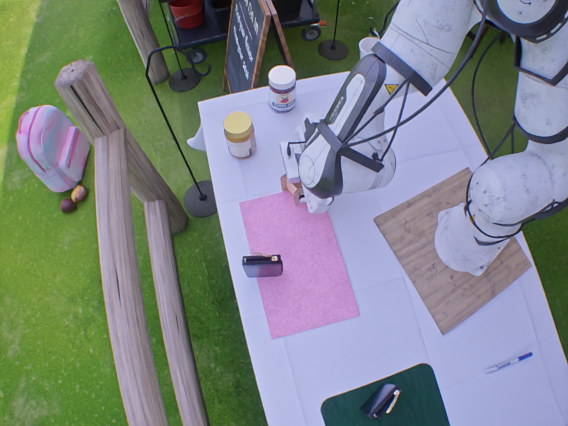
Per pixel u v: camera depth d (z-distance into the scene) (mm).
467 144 982
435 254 852
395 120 1014
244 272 858
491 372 744
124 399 700
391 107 1032
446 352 771
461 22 422
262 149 983
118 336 755
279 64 2074
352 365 772
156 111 1956
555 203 515
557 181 497
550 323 777
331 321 807
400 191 929
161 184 1353
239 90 1601
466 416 708
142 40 1726
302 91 1057
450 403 724
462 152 972
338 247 872
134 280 841
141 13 1597
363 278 846
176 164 1825
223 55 2117
